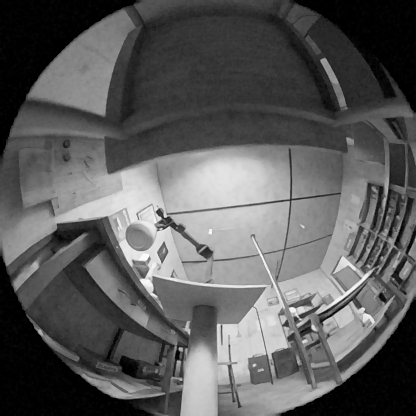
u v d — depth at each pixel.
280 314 1.902
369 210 1.170
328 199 2.113
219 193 2.104
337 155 1.786
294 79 0.106
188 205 2.171
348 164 1.632
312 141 0.141
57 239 0.306
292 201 2.138
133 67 0.090
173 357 0.359
